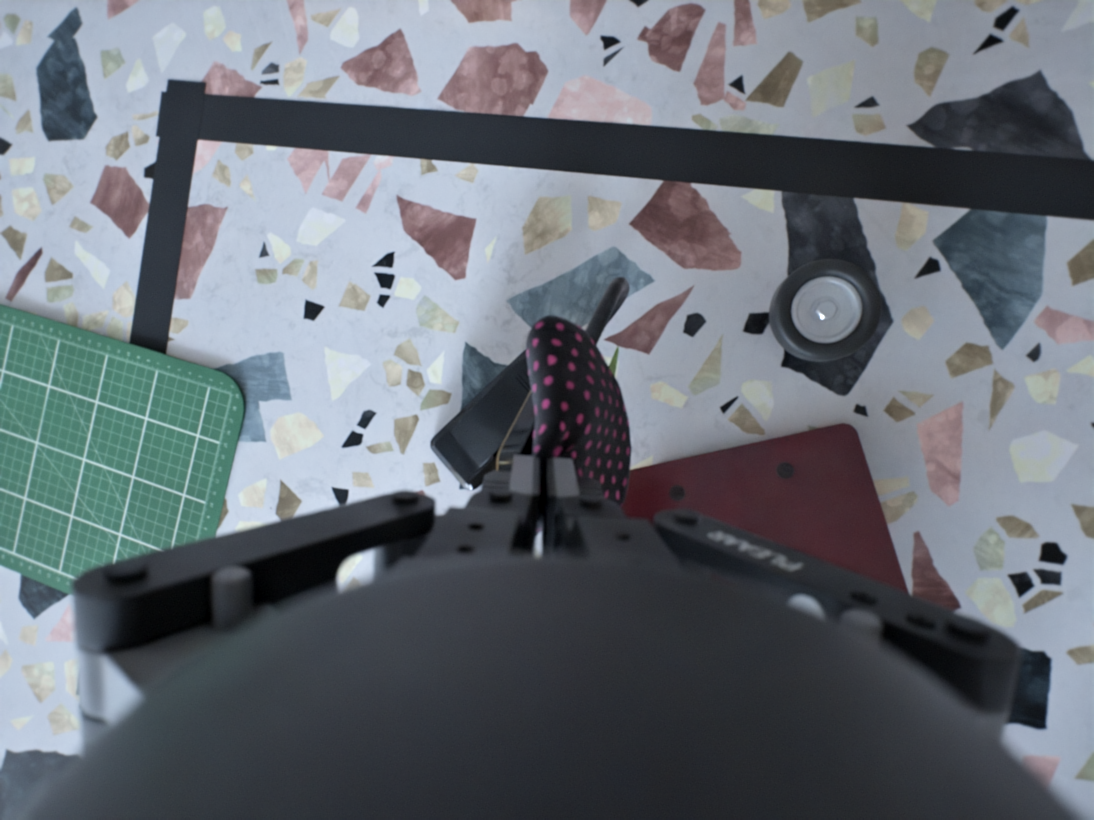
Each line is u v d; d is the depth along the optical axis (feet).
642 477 1.393
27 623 1.761
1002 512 1.279
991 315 1.277
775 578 0.322
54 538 1.727
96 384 1.691
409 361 1.524
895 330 1.313
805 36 1.336
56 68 1.709
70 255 1.710
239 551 0.302
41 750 1.761
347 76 1.542
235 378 1.617
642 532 0.320
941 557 1.303
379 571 0.382
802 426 1.352
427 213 1.508
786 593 0.318
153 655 0.255
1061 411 1.255
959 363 1.290
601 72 1.422
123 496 1.681
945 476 1.299
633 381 1.420
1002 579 1.282
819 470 1.308
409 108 1.512
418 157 1.509
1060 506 1.259
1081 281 1.244
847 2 1.319
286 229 1.582
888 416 1.318
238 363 1.615
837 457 1.304
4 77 1.744
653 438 1.414
